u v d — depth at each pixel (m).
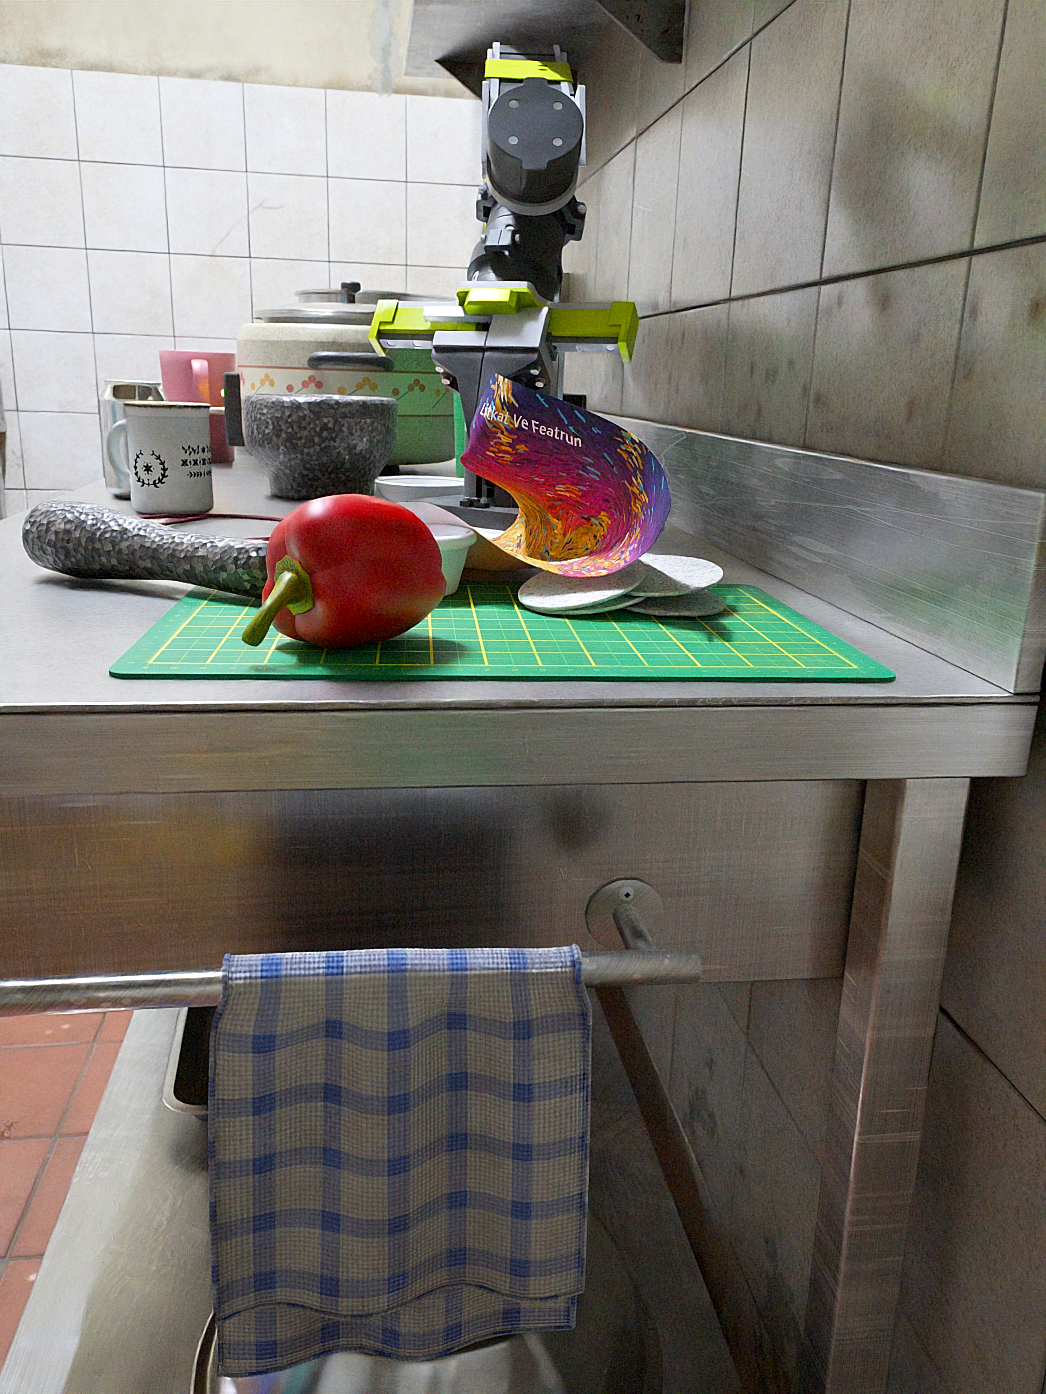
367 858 0.537
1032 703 0.508
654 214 1.216
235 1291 0.461
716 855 0.562
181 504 1.006
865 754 0.502
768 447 0.804
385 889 0.543
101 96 2.740
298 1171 0.456
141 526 0.667
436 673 0.501
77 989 0.421
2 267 2.811
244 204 2.845
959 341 0.600
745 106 0.929
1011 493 0.504
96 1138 1.098
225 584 0.638
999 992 0.564
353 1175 0.451
